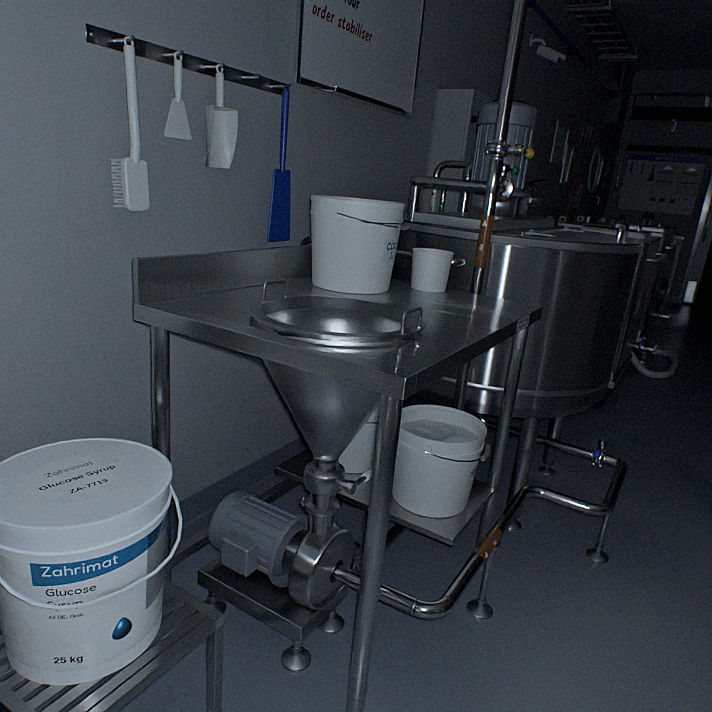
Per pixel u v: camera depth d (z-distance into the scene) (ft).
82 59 4.364
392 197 8.962
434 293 5.662
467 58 10.097
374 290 5.310
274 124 6.320
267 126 6.234
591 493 8.177
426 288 5.696
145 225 5.194
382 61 7.775
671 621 5.786
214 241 5.962
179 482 6.356
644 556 6.820
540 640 5.375
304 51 6.404
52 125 4.288
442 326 4.348
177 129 5.021
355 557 5.321
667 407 12.027
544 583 6.174
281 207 6.444
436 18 8.833
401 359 3.431
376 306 4.714
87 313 4.901
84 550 3.063
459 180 6.454
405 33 8.105
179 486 6.371
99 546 3.104
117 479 3.467
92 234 4.770
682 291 25.094
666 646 5.449
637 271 10.489
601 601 5.979
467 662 5.045
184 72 5.169
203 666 4.751
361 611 3.725
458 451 5.143
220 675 4.141
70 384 4.921
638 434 10.455
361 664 3.837
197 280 4.563
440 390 6.616
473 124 9.349
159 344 4.243
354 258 5.124
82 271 4.771
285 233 6.611
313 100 6.791
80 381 4.997
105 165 4.726
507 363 6.271
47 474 3.449
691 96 23.483
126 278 5.153
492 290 6.091
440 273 5.652
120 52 4.610
